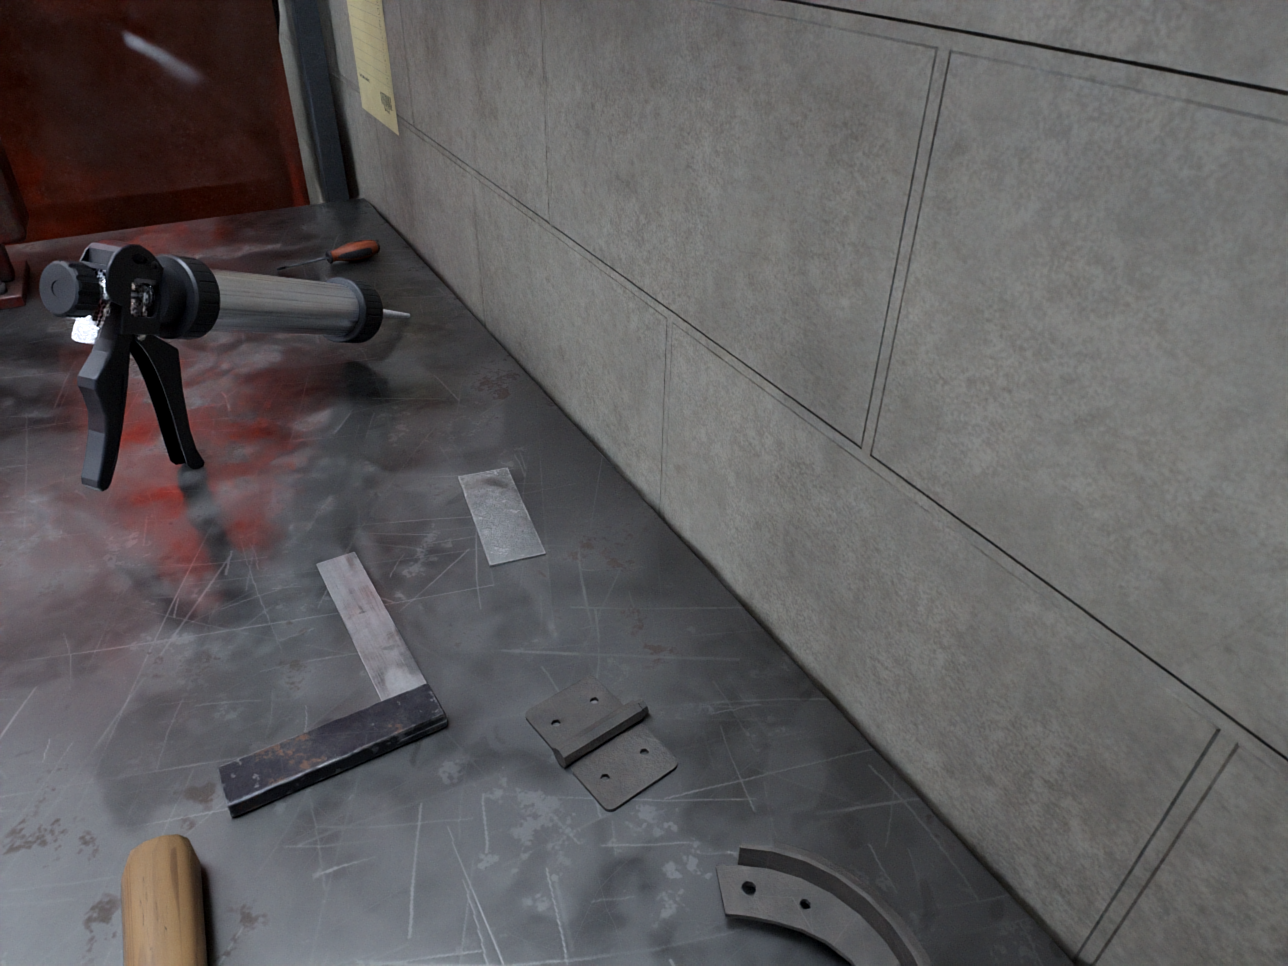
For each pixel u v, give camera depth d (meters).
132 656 0.581
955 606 0.454
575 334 0.815
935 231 0.399
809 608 0.580
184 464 0.775
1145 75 0.296
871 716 0.549
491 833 0.480
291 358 0.952
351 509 0.726
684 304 0.621
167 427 0.750
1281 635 0.306
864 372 0.469
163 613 0.617
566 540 0.699
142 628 0.604
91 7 3.000
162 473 0.762
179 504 0.725
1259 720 0.321
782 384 0.540
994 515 0.413
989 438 0.403
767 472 0.582
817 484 0.535
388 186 1.321
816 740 0.539
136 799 0.490
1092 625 0.379
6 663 0.572
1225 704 0.332
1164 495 0.332
